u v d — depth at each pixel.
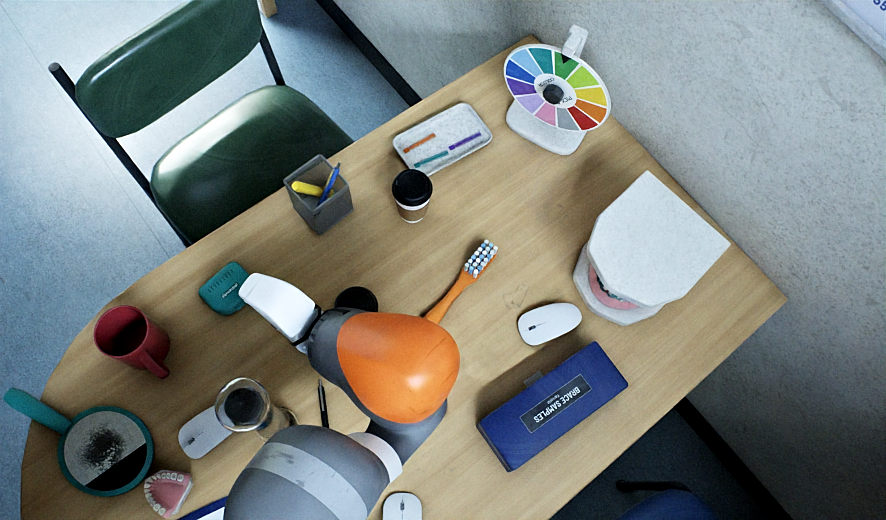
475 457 1.019
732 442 1.673
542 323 1.083
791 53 0.857
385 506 0.971
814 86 0.858
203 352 1.045
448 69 1.738
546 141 1.211
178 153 1.449
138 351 0.948
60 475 0.962
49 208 1.899
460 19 1.526
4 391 1.705
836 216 0.958
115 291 1.826
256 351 1.052
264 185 1.437
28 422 1.683
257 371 1.041
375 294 1.101
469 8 1.463
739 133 1.022
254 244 1.116
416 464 1.009
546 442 0.980
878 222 0.901
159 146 1.997
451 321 1.095
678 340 1.112
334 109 2.089
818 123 0.887
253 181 1.438
